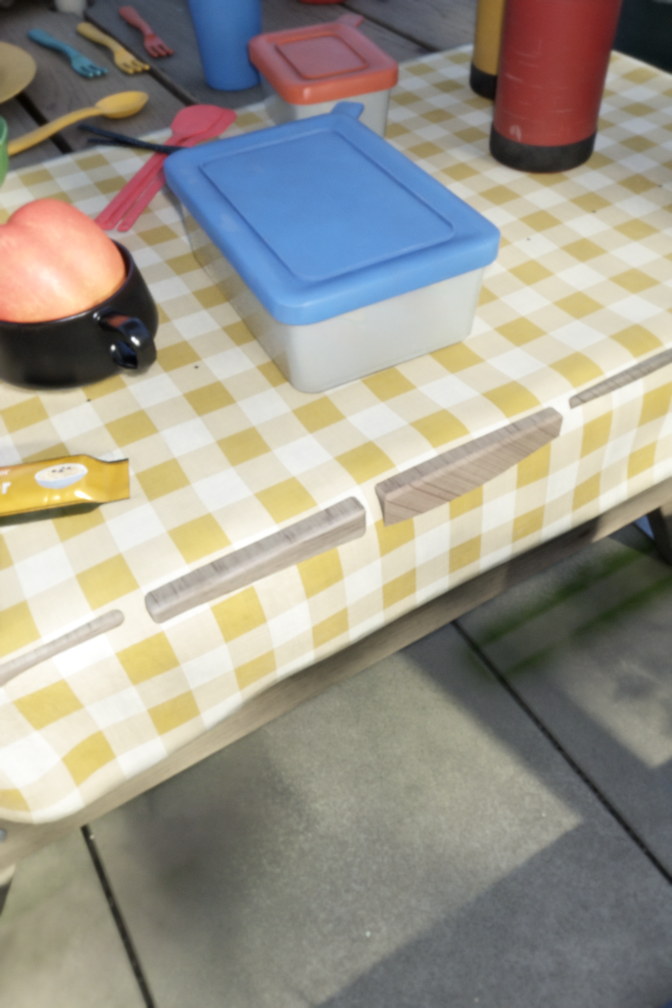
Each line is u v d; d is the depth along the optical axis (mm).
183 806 1090
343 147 560
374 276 445
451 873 1019
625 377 497
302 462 453
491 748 1127
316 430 473
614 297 551
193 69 861
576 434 496
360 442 461
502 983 937
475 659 1223
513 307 548
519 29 608
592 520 923
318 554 435
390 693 1190
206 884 1022
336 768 1117
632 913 982
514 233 612
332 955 963
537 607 1283
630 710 1158
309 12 967
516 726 1148
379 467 448
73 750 421
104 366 465
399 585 490
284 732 1155
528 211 633
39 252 436
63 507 424
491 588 898
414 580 496
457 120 749
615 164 679
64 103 813
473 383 494
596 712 1158
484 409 475
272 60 691
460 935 972
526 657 1223
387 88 676
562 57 605
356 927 982
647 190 647
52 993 950
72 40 933
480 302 554
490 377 497
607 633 1245
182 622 407
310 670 802
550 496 519
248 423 480
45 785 410
